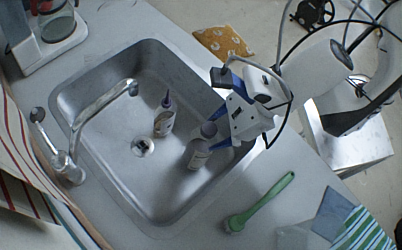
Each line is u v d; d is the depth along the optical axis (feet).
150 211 2.334
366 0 11.581
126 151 2.541
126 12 2.685
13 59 2.146
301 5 7.415
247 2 7.943
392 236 5.263
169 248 1.759
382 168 6.163
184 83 2.709
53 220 0.731
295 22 8.036
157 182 2.472
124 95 2.799
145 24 2.644
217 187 2.030
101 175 1.884
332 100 1.455
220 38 6.198
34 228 0.726
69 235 1.114
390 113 7.296
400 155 6.587
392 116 7.263
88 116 1.352
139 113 2.746
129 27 2.586
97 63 2.306
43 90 2.079
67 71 2.214
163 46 2.581
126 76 2.799
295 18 7.889
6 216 0.557
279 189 2.053
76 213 1.575
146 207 2.343
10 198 0.473
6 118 0.663
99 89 2.579
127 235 1.738
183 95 2.858
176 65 2.619
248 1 7.986
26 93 2.026
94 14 2.597
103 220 1.746
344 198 2.192
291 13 8.253
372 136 2.837
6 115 0.669
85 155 1.921
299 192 2.149
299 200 2.116
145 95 2.851
